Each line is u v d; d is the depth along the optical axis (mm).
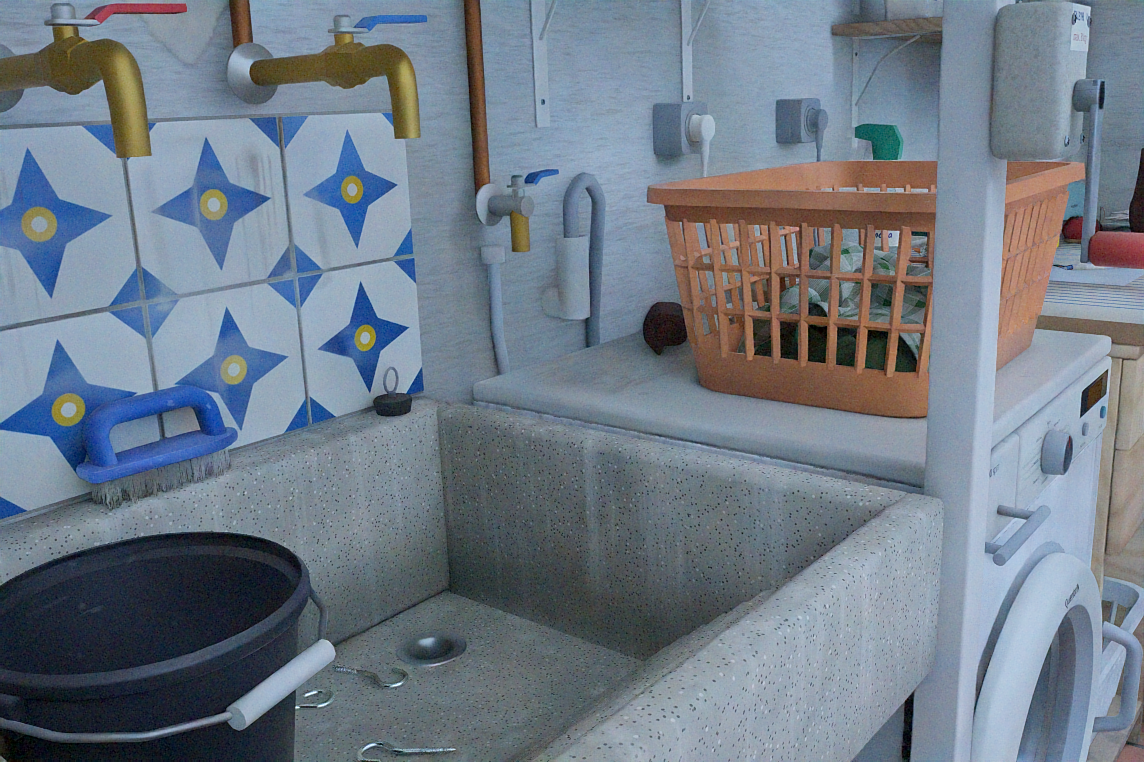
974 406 792
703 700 556
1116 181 2207
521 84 1252
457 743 882
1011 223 1054
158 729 619
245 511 942
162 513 877
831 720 691
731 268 1066
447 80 1160
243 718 637
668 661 786
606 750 510
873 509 816
